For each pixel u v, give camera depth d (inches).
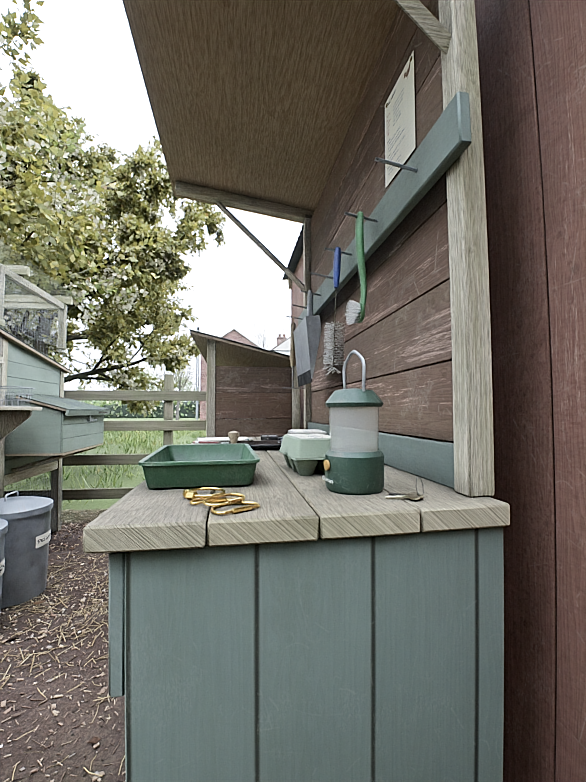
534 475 23.30
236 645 16.49
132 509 17.86
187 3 35.01
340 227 49.11
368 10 33.61
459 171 21.03
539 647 22.54
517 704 24.14
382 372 34.93
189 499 19.69
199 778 15.94
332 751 16.99
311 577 17.21
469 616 18.46
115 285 203.93
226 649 16.41
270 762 16.49
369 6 33.25
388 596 17.79
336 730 17.06
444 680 18.08
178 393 128.65
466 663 18.32
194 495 19.62
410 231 29.46
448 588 18.33
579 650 19.82
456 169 21.31
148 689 15.78
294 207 68.24
